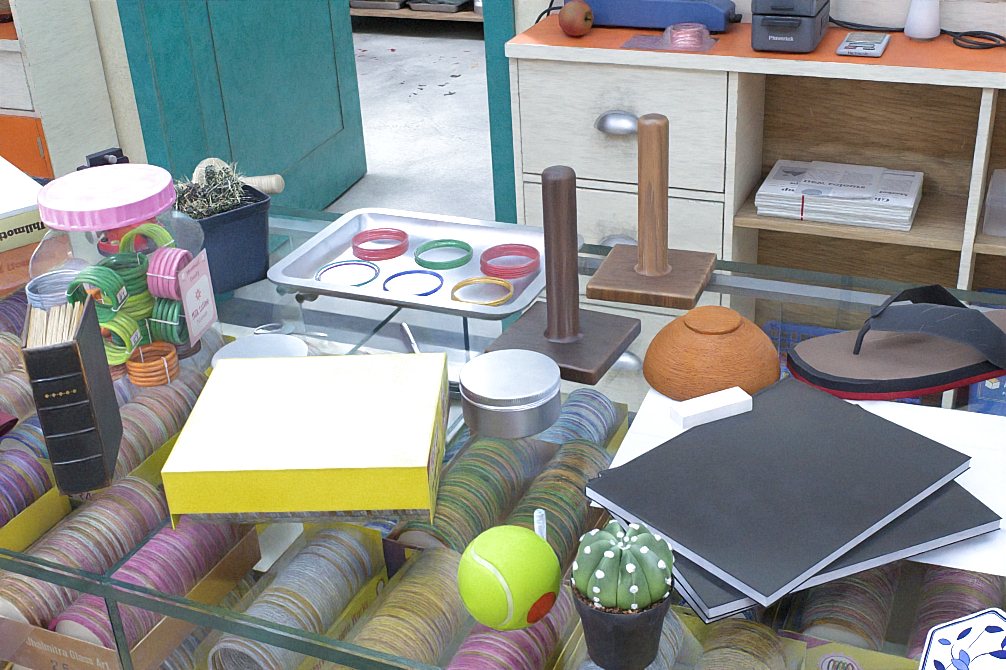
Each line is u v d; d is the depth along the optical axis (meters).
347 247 1.360
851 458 0.898
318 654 0.794
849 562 0.807
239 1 3.450
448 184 4.252
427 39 6.086
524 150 2.476
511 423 0.989
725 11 2.322
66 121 3.043
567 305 1.093
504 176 2.798
